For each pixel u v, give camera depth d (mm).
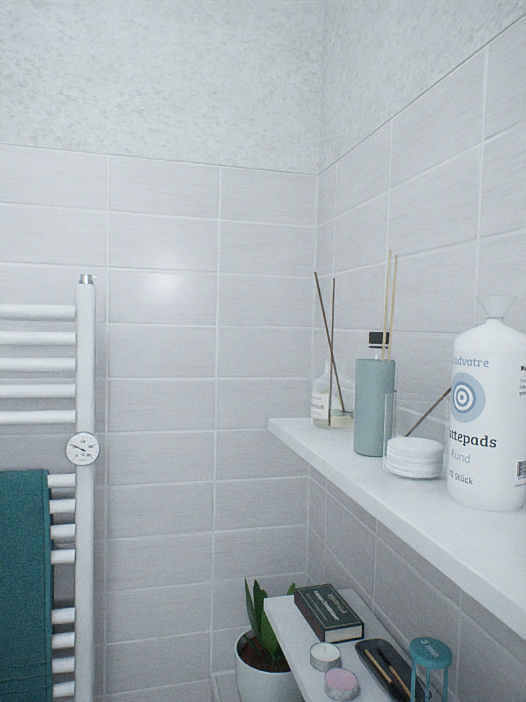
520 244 476
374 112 774
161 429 958
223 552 1003
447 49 593
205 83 941
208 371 973
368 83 795
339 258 895
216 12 938
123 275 924
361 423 563
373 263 769
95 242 909
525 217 470
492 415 396
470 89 549
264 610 783
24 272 884
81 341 827
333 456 559
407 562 667
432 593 609
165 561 976
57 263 896
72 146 892
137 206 923
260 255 984
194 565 990
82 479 840
